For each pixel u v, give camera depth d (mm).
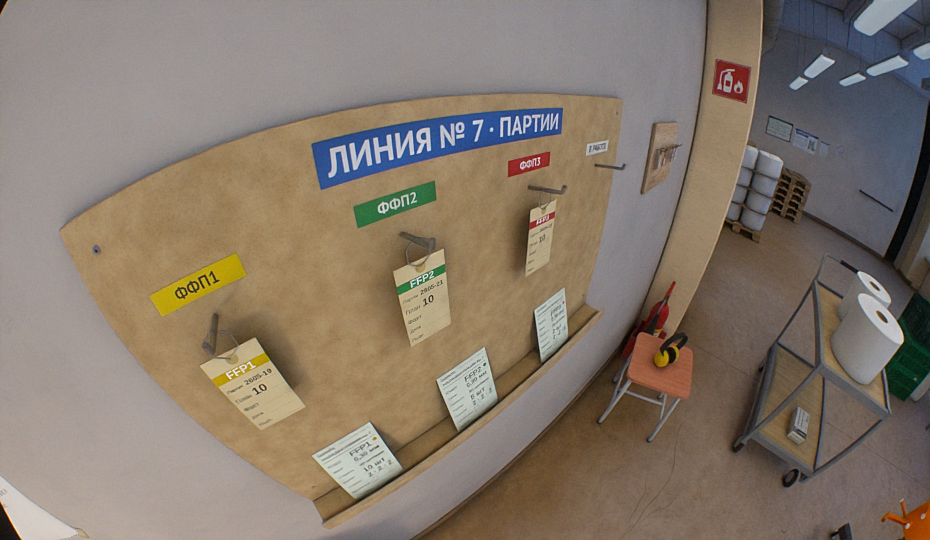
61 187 60
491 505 1075
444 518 979
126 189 104
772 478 854
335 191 232
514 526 983
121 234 109
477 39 268
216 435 209
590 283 764
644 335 1354
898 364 719
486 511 1050
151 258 133
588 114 442
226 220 173
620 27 429
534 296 561
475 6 245
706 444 1176
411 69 240
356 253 271
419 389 432
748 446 1079
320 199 225
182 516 181
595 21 376
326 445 337
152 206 124
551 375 937
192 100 127
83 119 61
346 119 211
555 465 1234
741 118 958
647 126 685
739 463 1014
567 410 1492
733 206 3224
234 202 173
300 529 382
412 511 709
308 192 215
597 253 711
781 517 636
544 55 341
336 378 310
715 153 1132
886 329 415
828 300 947
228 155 157
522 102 334
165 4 73
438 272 317
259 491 286
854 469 556
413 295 305
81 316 90
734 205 3209
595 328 1079
